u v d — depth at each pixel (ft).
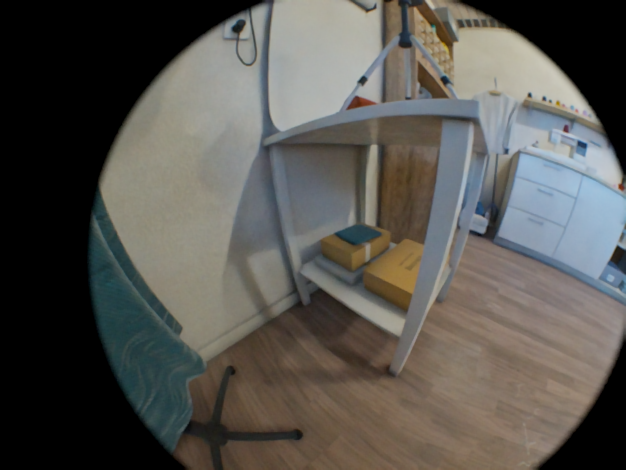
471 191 1.747
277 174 1.564
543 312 2.243
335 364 1.854
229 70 0.797
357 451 1.046
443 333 2.190
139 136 0.506
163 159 0.780
